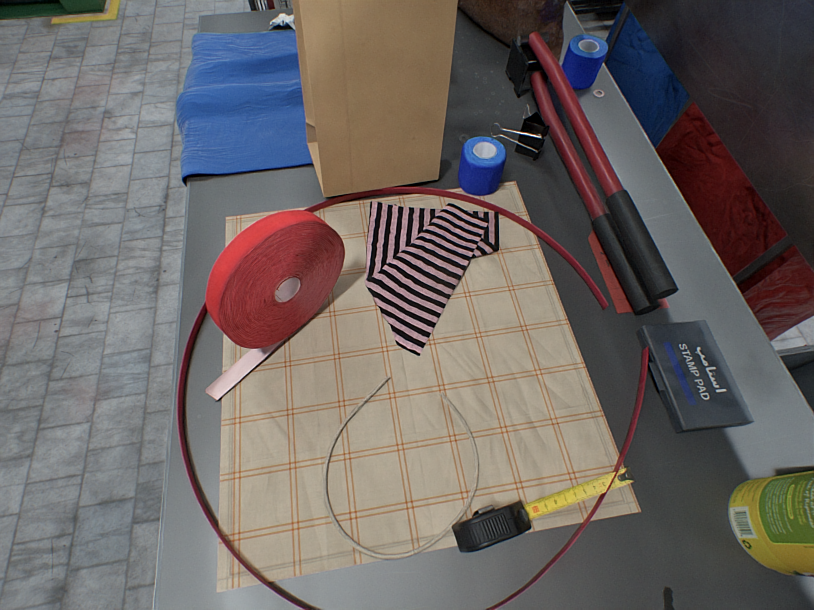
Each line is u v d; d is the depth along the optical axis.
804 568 0.342
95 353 1.406
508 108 0.646
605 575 0.376
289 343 0.472
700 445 0.426
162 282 1.528
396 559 0.380
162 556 0.381
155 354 1.405
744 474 0.414
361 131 0.492
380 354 0.466
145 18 2.239
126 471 1.243
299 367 0.459
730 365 0.464
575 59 0.631
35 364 1.388
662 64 1.183
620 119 0.636
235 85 0.625
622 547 0.386
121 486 1.225
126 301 1.493
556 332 0.479
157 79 2.024
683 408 0.425
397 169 0.544
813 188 0.389
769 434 0.431
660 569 0.378
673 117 1.107
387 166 0.536
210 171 0.578
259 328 0.421
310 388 0.449
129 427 1.299
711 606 0.366
